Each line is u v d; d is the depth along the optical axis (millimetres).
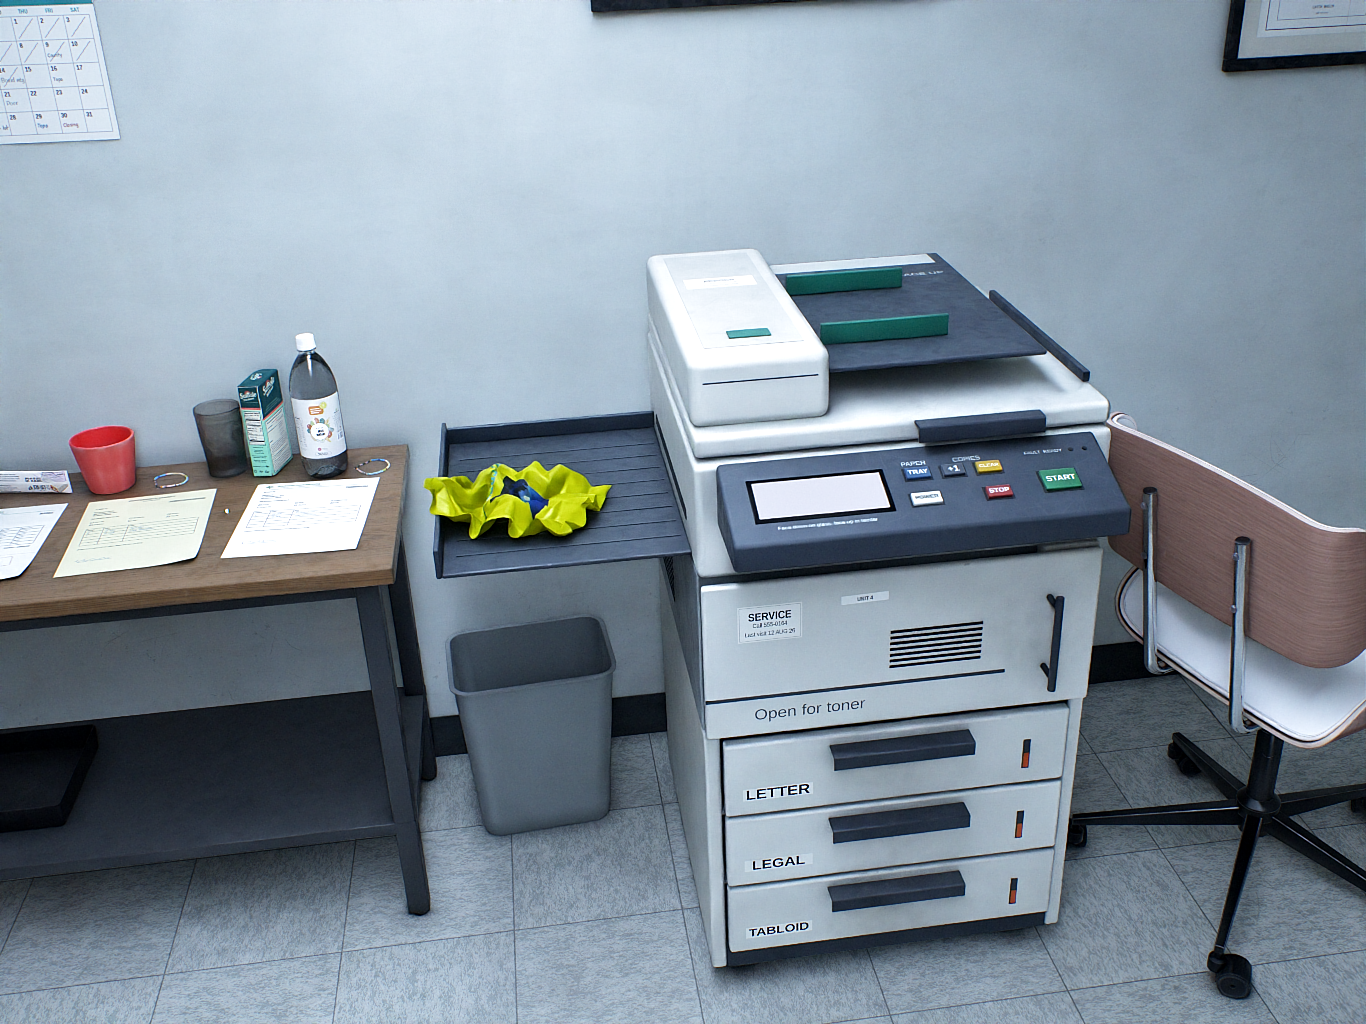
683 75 2352
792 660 1978
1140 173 2547
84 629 2655
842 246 2528
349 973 2346
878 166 2471
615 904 2476
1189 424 2801
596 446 2310
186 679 2735
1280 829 2396
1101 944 2345
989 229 2554
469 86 2310
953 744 2047
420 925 2445
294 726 2638
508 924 2439
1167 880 2482
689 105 2376
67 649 2669
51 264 2343
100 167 2284
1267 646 2020
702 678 2011
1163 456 2086
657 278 2168
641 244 2473
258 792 2456
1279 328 2732
